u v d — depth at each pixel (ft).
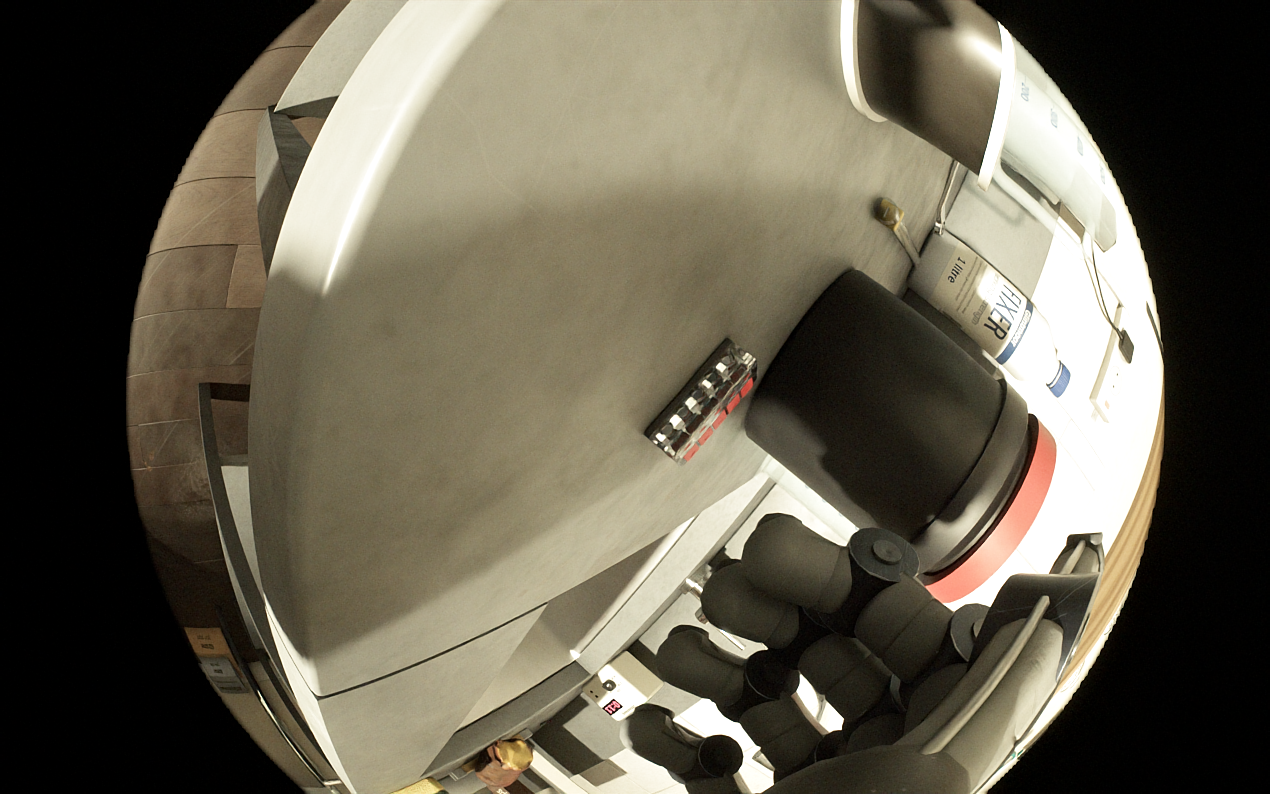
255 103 1.186
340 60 1.197
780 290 0.470
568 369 0.276
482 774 1.459
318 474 0.167
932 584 0.554
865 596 0.211
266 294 0.178
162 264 1.127
